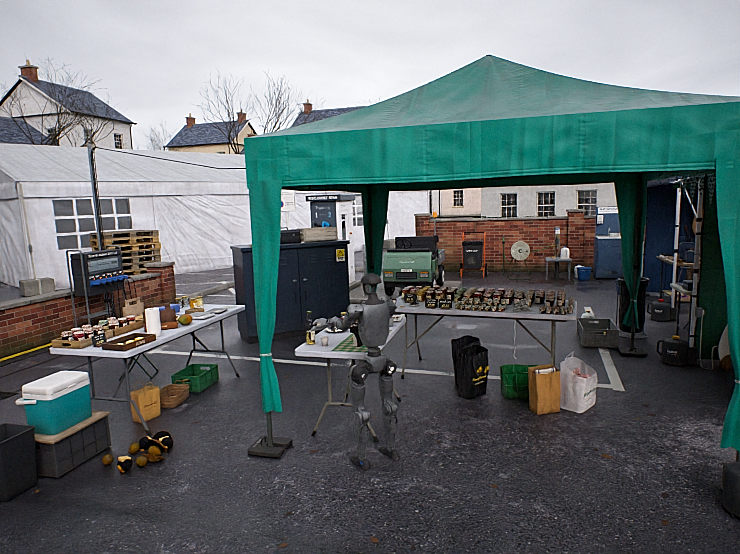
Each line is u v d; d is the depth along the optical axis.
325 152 3.409
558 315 4.683
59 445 3.602
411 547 2.749
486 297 5.254
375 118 3.751
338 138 3.375
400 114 3.814
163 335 4.434
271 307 3.690
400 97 4.067
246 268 6.762
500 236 12.722
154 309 4.371
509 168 3.131
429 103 3.980
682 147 2.857
